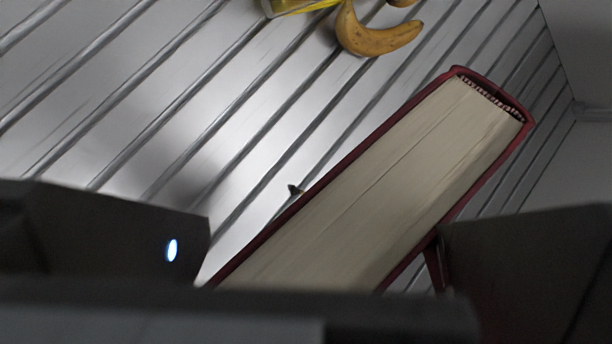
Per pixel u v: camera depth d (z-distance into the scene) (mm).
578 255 60
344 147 556
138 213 89
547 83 801
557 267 65
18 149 367
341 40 497
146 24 408
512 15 708
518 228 78
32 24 370
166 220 105
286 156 522
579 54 768
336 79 535
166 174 449
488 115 152
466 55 660
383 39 525
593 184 742
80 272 68
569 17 727
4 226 51
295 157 518
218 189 470
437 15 615
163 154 433
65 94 380
